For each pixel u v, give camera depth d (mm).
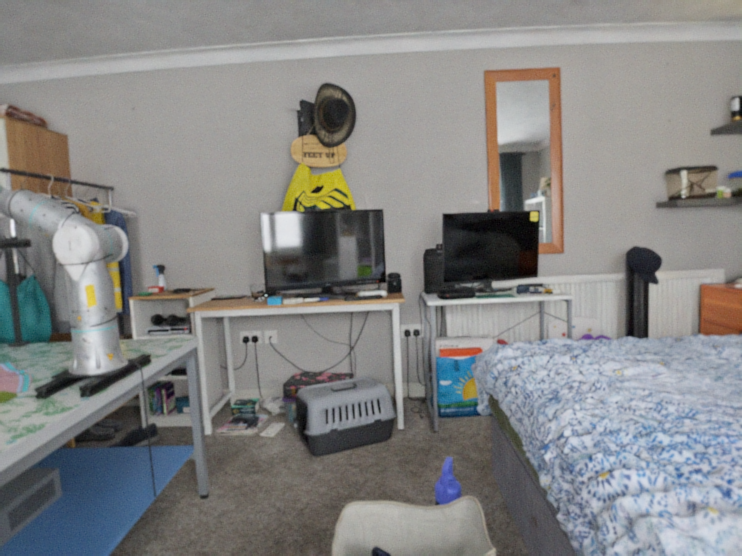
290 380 2929
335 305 2592
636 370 1453
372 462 2298
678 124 3000
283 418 2927
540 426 1234
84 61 3028
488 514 1818
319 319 3191
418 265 3137
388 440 2540
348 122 2961
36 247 2347
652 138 3014
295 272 2759
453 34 2941
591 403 1254
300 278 2771
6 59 2919
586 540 884
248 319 3207
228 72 3062
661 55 2964
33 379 1430
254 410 3020
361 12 2617
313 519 1843
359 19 2703
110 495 1634
